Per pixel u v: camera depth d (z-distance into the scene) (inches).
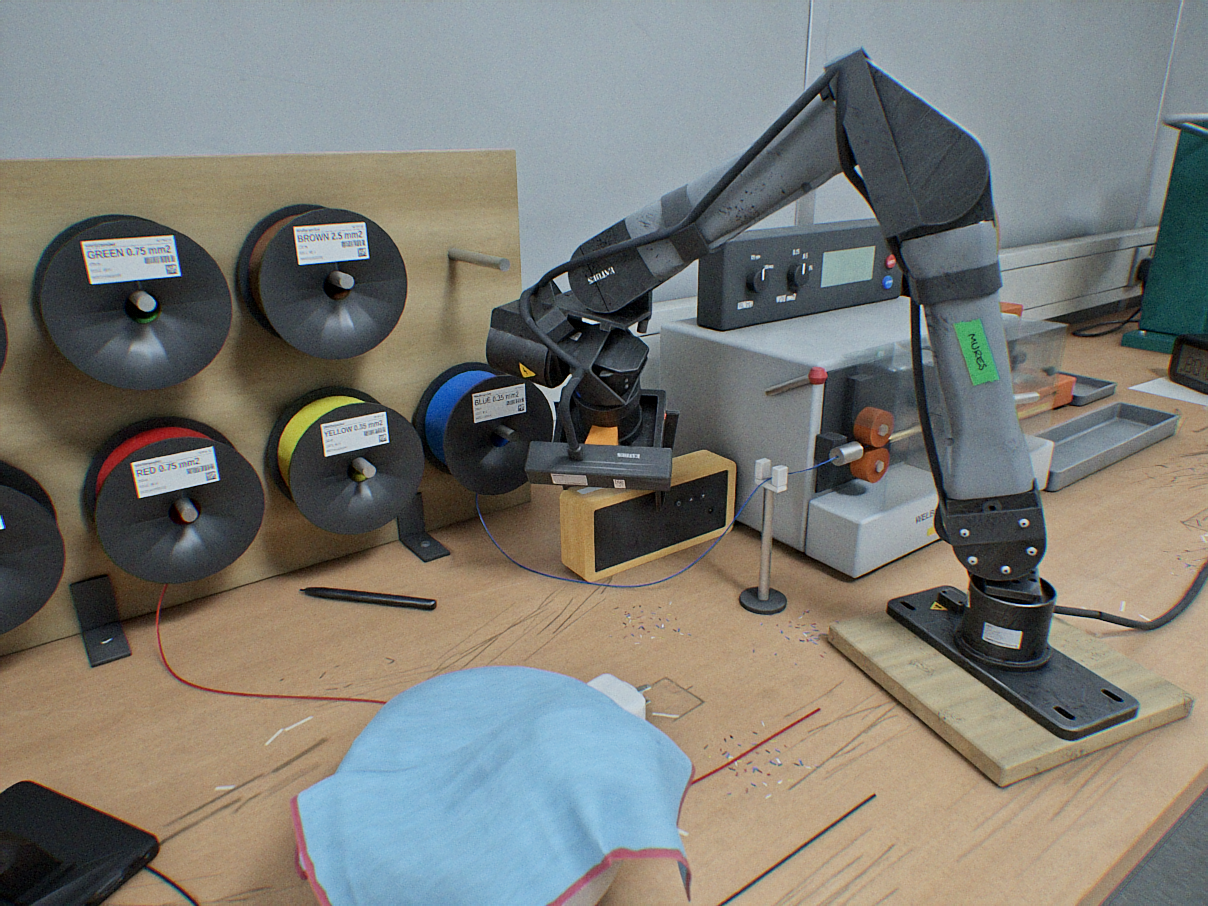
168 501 26.61
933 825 20.65
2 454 26.24
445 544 35.25
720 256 34.58
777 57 45.87
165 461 26.21
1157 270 65.43
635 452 27.83
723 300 35.08
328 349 28.33
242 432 30.48
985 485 23.25
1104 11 64.32
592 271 25.98
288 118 32.04
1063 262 67.20
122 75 28.55
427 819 15.74
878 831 20.49
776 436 33.13
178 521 27.39
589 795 14.96
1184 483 40.53
